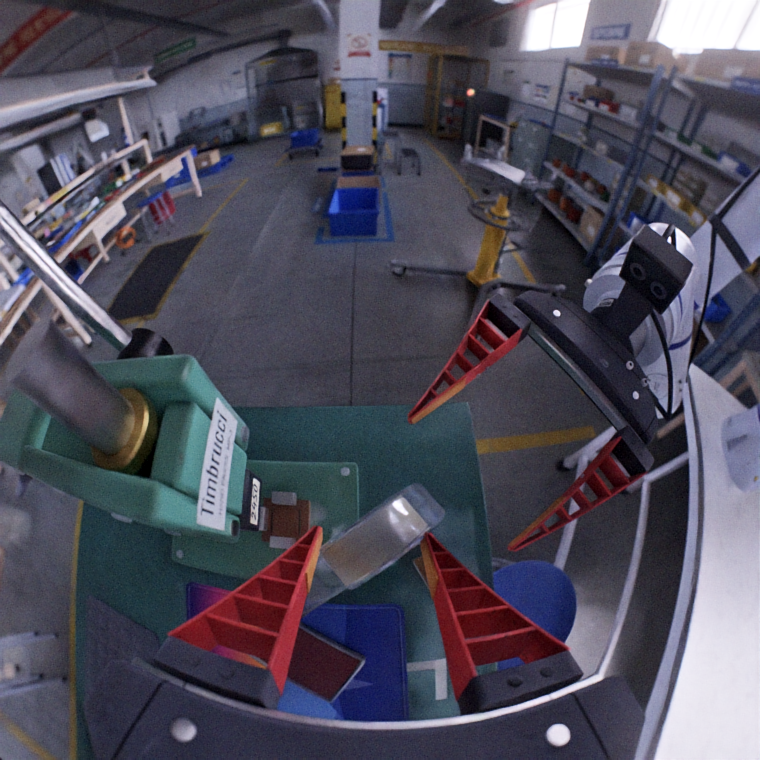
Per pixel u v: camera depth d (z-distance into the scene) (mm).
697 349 1082
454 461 338
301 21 2586
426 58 3580
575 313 193
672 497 918
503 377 1324
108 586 197
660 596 638
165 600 211
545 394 1276
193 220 2336
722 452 309
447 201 2411
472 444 350
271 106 4011
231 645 66
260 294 1614
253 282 1680
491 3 1456
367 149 2245
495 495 1022
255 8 1934
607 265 195
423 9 2469
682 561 704
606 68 882
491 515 979
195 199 2732
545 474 1060
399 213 2203
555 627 399
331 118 4534
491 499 1014
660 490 953
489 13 2076
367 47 1510
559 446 1128
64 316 1104
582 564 825
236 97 3931
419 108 4731
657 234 105
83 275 1712
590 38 945
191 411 87
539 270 1847
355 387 1279
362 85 1897
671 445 1086
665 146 943
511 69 2456
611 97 1126
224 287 1664
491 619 84
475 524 295
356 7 1098
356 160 2183
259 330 1455
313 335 1438
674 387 229
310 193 2484
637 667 455
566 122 1983
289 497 272
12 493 695
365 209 2232
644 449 143
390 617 234
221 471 104
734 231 133
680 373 218
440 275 1728
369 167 2235
